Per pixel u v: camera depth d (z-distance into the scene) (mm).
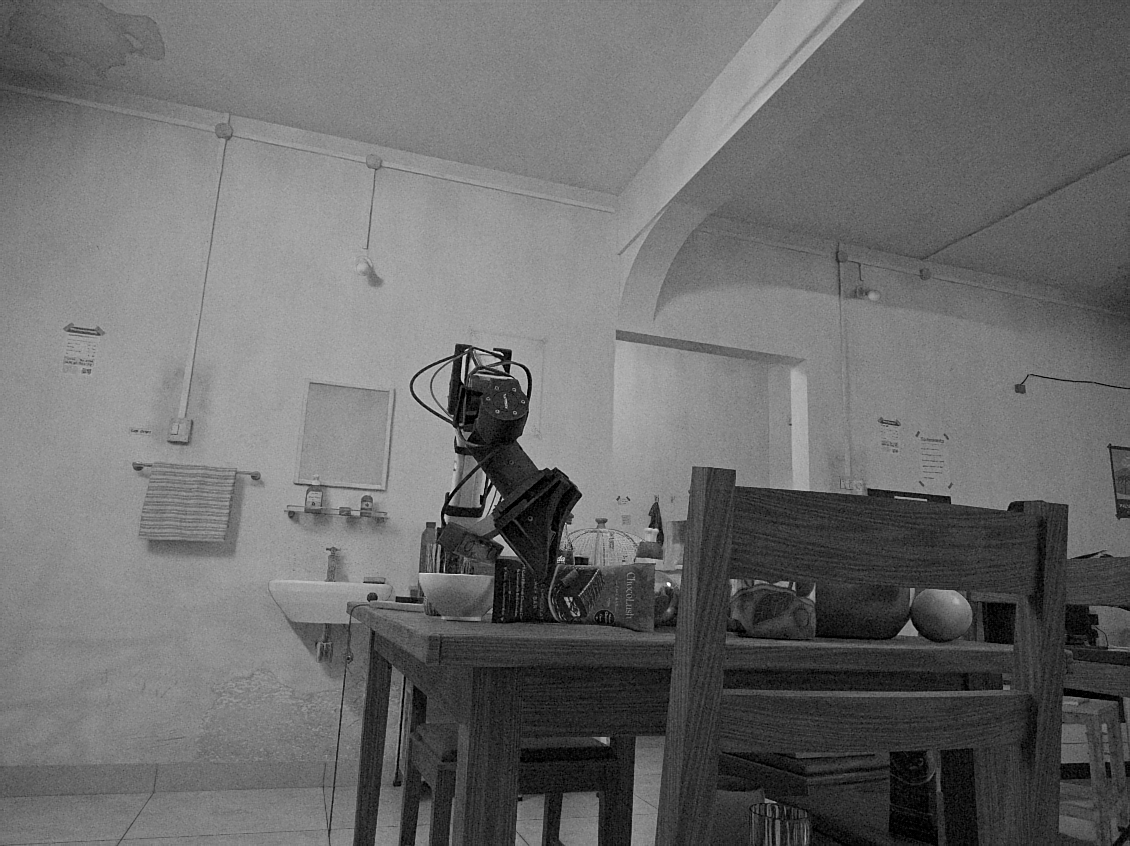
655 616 1010
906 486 4332
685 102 3292
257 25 2945
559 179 3948
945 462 4449
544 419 3725
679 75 3123
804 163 3709
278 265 3460
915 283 4627
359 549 3348
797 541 644
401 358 3559
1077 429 4828
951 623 952
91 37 3051
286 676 3167
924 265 4676
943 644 919
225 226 3419
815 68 2554
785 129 2890
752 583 878
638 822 2824
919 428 4436
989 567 707
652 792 3267
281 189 3527
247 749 3075
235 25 2950
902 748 662
